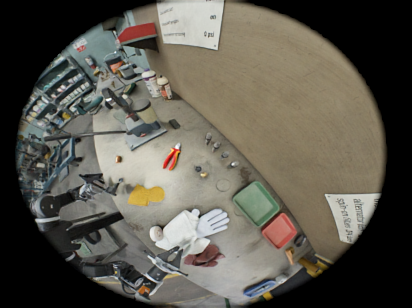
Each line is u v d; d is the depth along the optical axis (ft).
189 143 1.545
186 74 1.166
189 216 1.097
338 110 0.244
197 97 1.437
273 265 0.762
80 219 1.904
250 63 0.476
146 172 1.357
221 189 1.312
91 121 5.333
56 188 3.242
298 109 0.467
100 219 1.026
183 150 1.499
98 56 3.146
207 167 1.418
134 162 1.402
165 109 1.801
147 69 1.251
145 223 1.086
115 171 1.332
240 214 1.186
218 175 1.381
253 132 1.008
